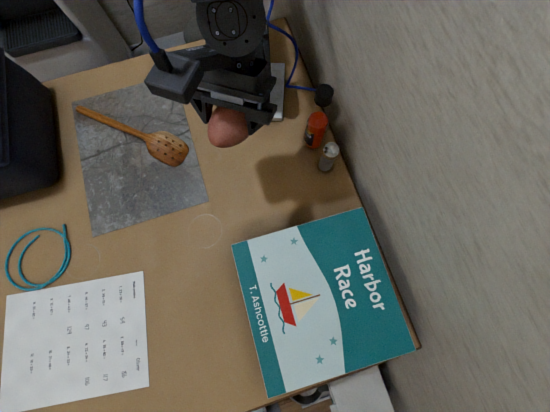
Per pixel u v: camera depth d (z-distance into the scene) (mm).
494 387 369
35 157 527
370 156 519
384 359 452
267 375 448
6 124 487
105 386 494
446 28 266
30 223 569
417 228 434
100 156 604
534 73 204
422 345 556
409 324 517
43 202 580
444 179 337
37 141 544
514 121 230
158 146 575
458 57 263
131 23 1317
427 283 458
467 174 298
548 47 190
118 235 562
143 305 527
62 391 492
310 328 465
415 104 346
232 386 493
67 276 542
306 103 635
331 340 460
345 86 530
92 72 659
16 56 930
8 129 491
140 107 633
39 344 512
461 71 265
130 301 529
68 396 490
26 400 489
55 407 487
